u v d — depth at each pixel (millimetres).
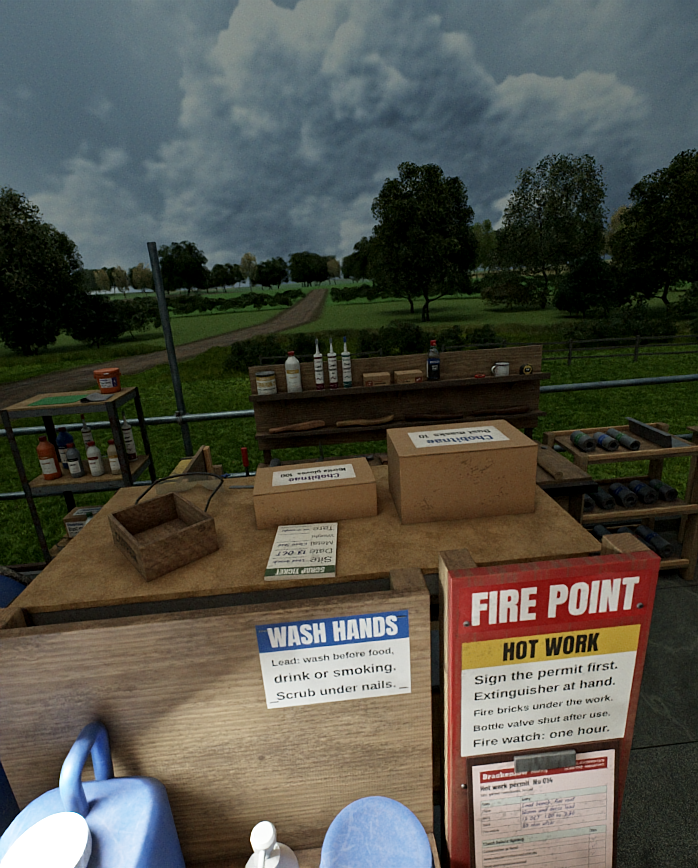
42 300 43194
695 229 37052
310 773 684
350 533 802
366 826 574
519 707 641
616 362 21414
